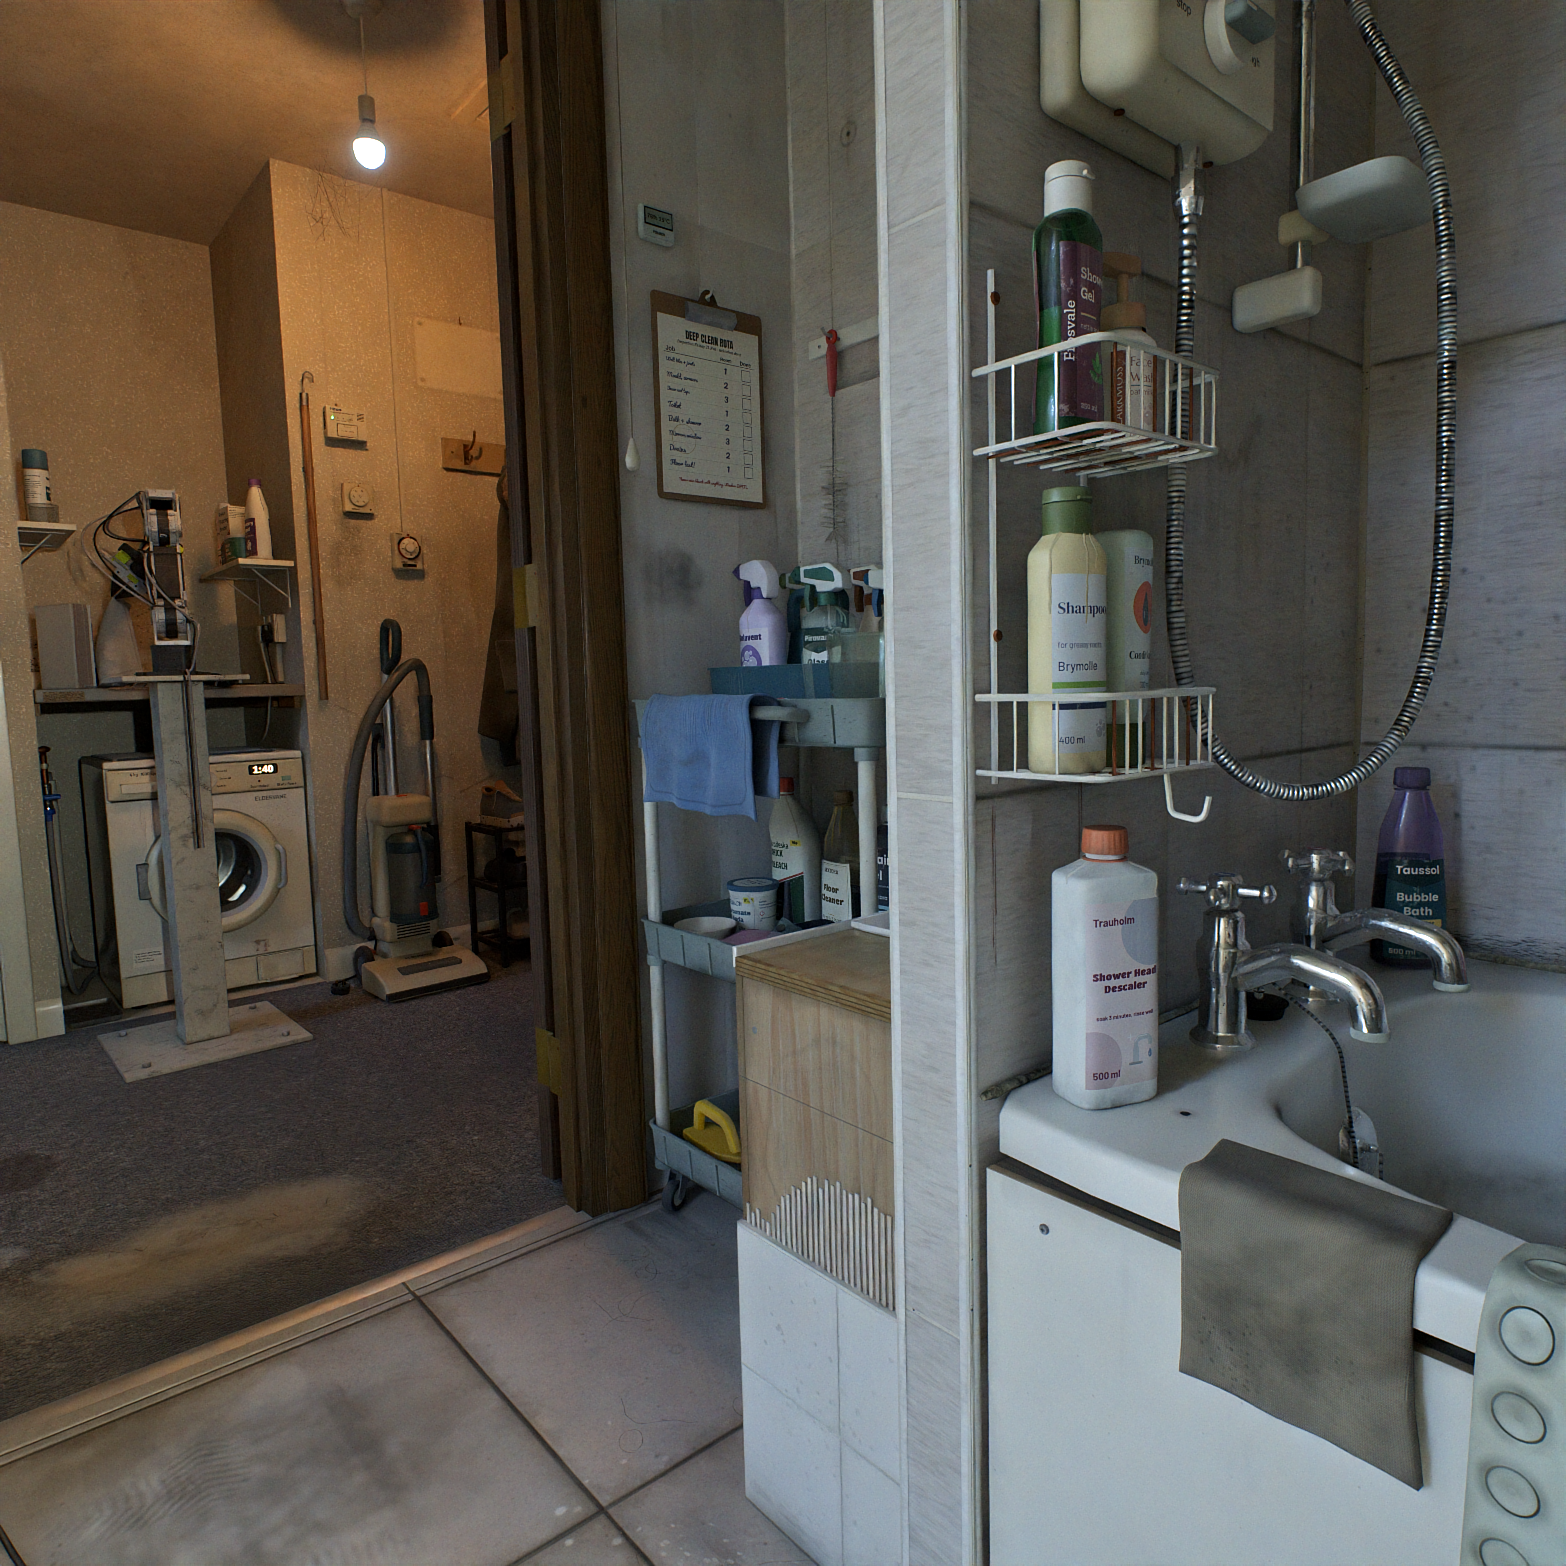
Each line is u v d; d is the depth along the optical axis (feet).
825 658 5.124
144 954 9.529
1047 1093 2.629
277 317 9.865
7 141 9.264
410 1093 7.428
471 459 10.860
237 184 10.159
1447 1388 1.837
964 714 2.502
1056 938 2.561
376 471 10.439
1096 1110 2.519
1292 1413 2.006
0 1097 7.564
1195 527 3.141
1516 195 3.465
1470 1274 1.804
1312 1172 2.134
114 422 11.067
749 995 3.469
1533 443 3.483
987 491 2.510
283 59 8.176
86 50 7.995
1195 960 3.280
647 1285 4.981
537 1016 5.962
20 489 10.582
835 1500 3.284
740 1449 3.901
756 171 5.954
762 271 6.021
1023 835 2.675
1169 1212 2.190
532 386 5.313
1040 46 2.524
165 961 9.642
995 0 2.434
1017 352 2.554
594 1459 3.872
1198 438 3.124
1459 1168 3.311
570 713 5.373
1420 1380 1.870
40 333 10.620
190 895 8.434
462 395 10.964
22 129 9.076
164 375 11.338
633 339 5.496
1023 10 2.501
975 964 2.568
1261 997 3.169
